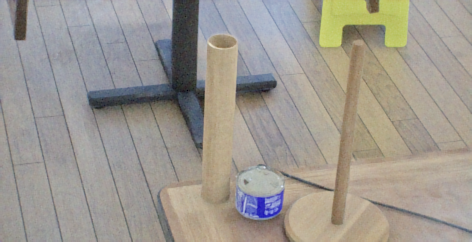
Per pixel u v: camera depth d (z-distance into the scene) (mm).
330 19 3740
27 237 2935
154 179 3156
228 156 1818
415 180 1939
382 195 1901
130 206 3056
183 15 3297
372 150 3318
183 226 1811
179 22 3313
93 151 3247
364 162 1974
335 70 3664
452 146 3355
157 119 3391
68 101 3444
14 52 3653
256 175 1848
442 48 3808
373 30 3883
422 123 3444
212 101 1756
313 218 1814
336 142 3342
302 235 1779
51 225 2977
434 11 4011
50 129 3323
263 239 1795
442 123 3449
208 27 3845
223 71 1723
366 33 3864
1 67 3578
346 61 3712
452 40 3854
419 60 3739
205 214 1838
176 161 3228
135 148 3268
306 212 1826
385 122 3438
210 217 1832
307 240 1770
